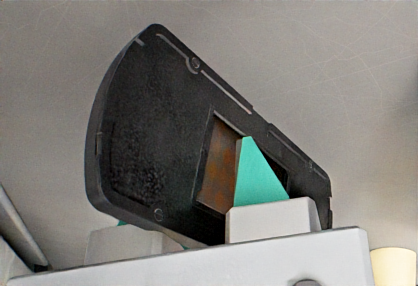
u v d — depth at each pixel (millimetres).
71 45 89
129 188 80
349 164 156
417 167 157
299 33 92
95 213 210
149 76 84
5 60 91
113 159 76
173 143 92
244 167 107
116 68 76
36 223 228
